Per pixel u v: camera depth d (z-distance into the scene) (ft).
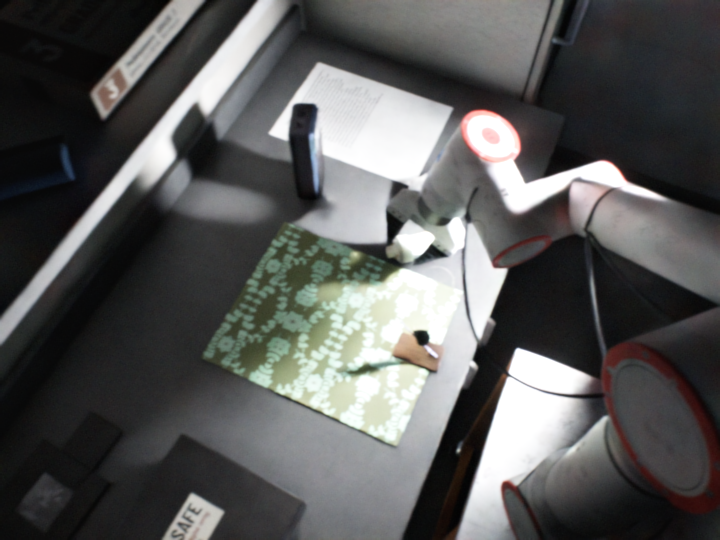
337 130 3.910
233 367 3.139
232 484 2.673
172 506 2.626
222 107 3.733
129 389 3.088
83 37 1.944
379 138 3.884
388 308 3.310
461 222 3.593
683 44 5.549
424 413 3.052
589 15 5.698
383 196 3.673
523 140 3.894
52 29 1.959
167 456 2.725
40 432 2.980
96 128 1.939
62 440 2.963
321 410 3.040
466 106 4.024
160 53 2.080
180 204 3.624
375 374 3.132
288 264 3.430
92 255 3.178
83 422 2.986
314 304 3.315
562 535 2.276
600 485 1.833
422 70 4.174
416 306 3.318
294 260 3.442
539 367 3.409
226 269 3.422
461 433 5.762
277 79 4.114
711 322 1.332
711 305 6.436
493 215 2.469
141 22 1.980
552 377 3.383
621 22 5.624
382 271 3.417
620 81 6.131
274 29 4.085
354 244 3.511
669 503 1.695
